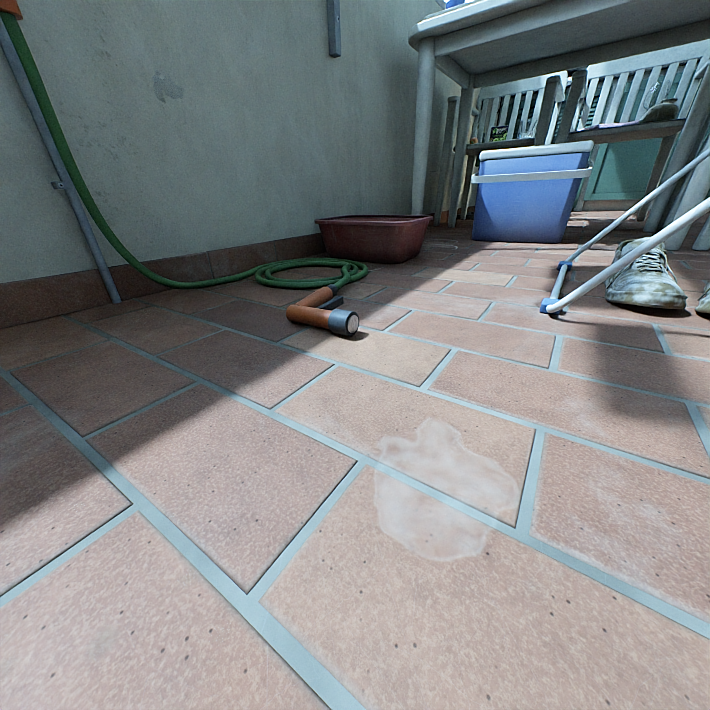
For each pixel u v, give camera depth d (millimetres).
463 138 1705
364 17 1127
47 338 525
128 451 288
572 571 190
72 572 198
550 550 203
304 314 528
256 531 216
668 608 176
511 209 1281
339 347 470
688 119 1283
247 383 386
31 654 164
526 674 152
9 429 321
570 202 1185
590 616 171
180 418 328
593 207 2683
